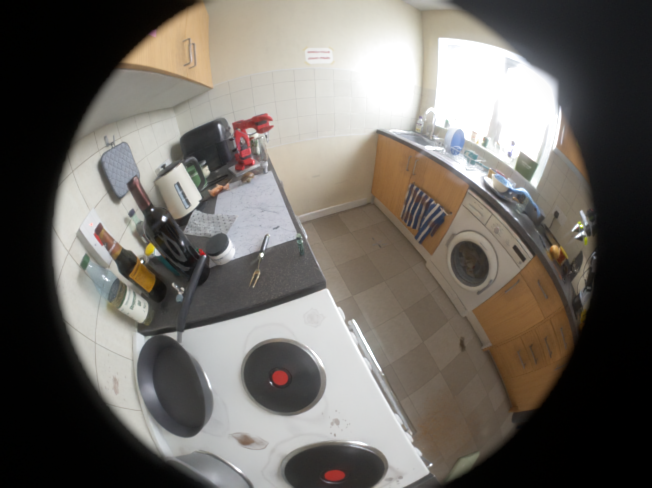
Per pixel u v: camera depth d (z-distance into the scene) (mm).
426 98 1111
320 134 1233
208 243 376
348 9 348
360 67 847
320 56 716
